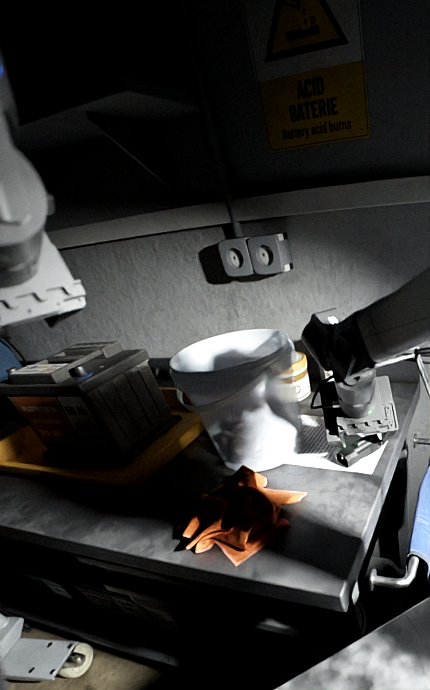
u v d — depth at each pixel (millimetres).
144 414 717
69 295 270
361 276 744
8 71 631
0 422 908
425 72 520
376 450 645
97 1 540
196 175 688
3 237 170
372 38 508
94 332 1008
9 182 165
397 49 510
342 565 454
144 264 838
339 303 791
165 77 593
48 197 202
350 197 638
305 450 667
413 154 592
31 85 572
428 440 844
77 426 651
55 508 593
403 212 652
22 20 574
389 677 402
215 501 505
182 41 555
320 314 450
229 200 686
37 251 210
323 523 515
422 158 592
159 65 583
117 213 772
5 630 1124
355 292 768
